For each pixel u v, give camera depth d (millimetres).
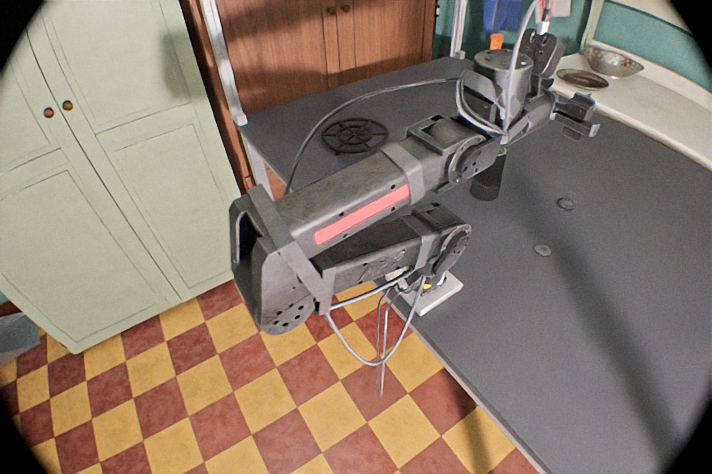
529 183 752
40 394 1296
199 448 1181
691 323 485
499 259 602
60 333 1312
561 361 464
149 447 1177
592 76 1231
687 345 460
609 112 1060
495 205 704
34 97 826
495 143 366
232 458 1159
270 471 1130
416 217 463
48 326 1259
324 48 1263
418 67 1276
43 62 790
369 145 886
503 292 553
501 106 347
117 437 1196
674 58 1148
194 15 955
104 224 1183
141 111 1040
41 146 914
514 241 631
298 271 293
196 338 1508
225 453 1171
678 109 1070
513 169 791
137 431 1217
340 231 325
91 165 1037
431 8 1394
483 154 365
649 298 526
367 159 346
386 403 1289
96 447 1162
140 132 1070
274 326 326
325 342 1478
